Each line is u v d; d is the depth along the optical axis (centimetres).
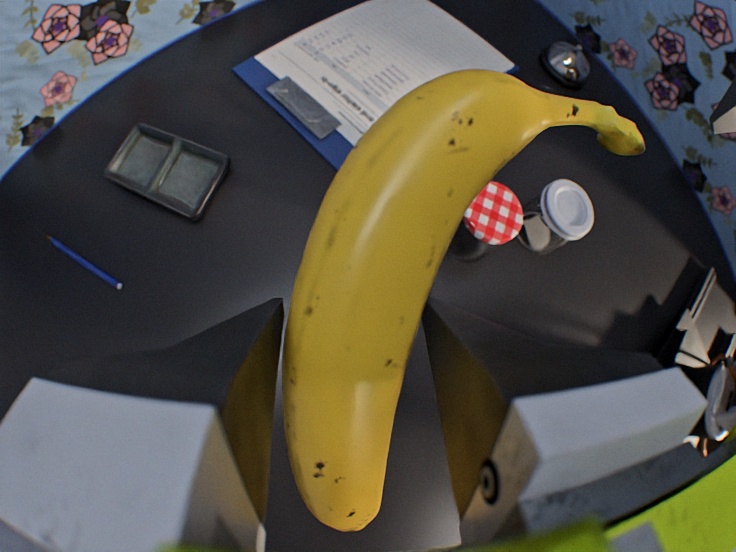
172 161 34.8
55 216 33.1
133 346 31.8
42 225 32.6
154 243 34.2
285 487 30.9
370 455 9.5
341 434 9.0
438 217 8.5
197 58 39.5
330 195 9.0
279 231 36.0
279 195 36.8
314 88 39.4
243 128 37.9
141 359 5.7
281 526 29.9
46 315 30.7
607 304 38.8
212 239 35.0
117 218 34.1
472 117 8.2
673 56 35.2
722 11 20.9
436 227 8.6
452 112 8.2
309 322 8.6
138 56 37.5
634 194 43.2
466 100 8.2
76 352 30.6
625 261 40.5
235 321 8.2
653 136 47.1
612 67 47.7
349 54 41.1
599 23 43.5
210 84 38.8
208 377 5.3
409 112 8.3
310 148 38.3
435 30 44.0
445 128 8.2
